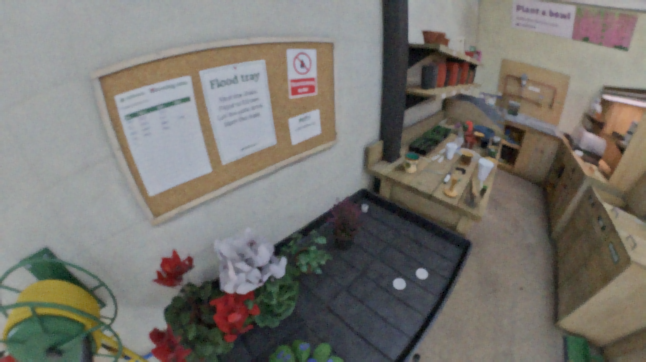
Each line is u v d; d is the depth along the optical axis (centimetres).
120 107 36.6
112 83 33.0
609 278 46.2
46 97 22.1
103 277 43.1
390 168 119.9
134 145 42.4
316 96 79.6
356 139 110.4
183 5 37.7
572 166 132.0
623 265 39.8
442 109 202.6
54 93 23.4
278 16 57.2
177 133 50.1
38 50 17.1
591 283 59.1
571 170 129.1
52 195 28.3
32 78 18.1
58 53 20.9
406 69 103.4
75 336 22.1
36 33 15.4
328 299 69.1
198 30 43.8
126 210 46.2
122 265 47.9
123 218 46.0
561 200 140.9
